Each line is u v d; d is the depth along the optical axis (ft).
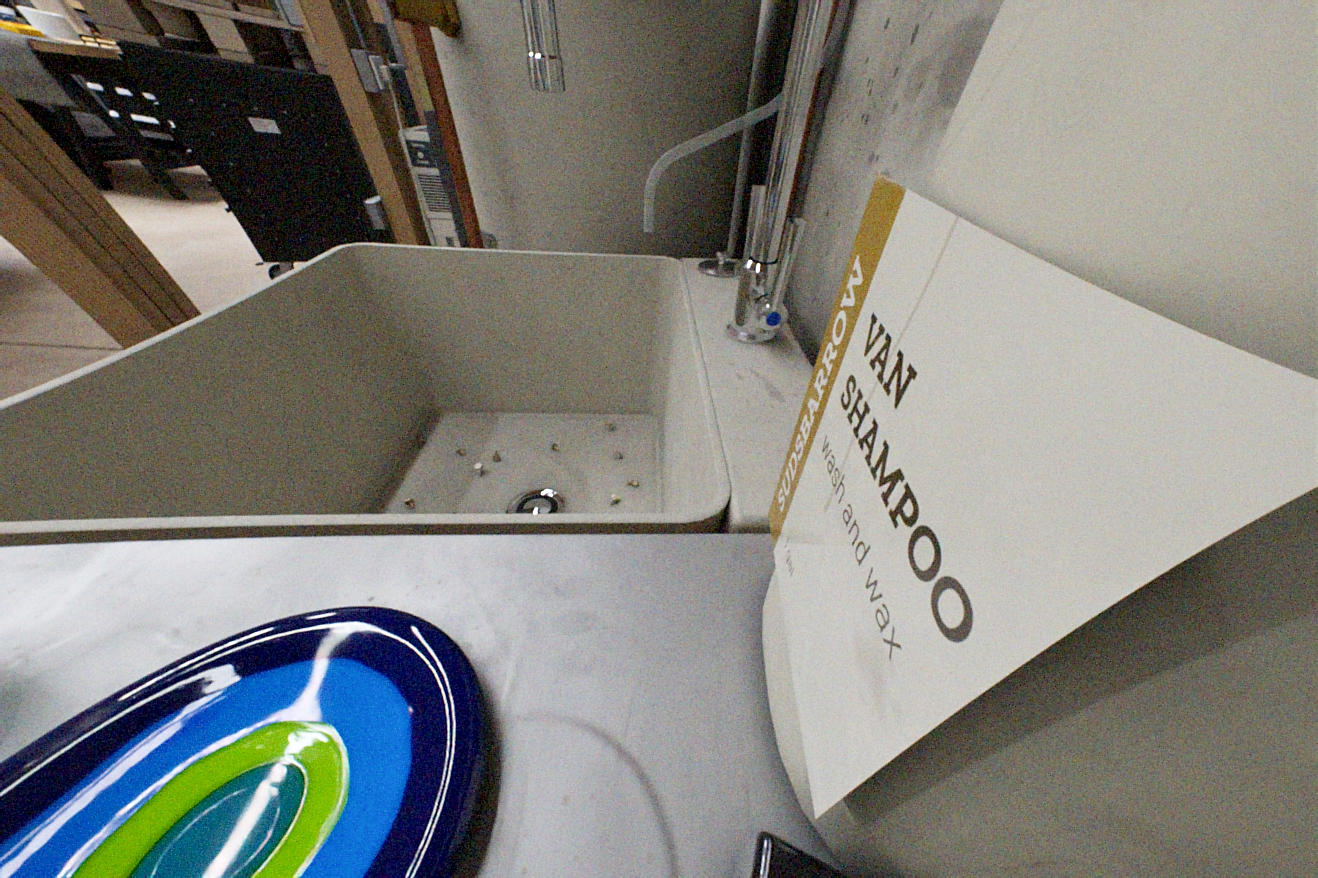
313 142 7.205
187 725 0.488
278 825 0.433
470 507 2.234
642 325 2.516
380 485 2.319
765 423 1.202
